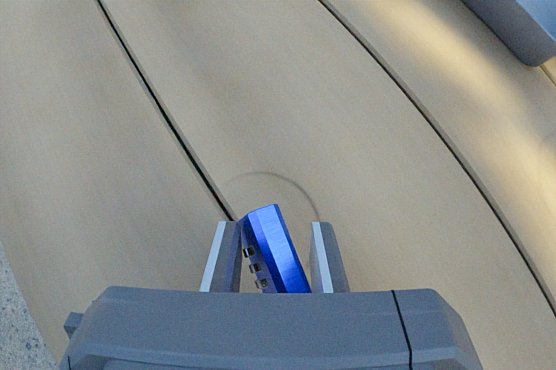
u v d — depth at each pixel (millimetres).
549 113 250
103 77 238
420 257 213
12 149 220
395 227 218
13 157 219
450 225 220
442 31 264
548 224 223
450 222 220
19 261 200
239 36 251
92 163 220
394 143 233
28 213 209
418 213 221
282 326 90
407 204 222
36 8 258
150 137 227
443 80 250
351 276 209
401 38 259
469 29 268
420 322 90
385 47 255
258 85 240
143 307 94
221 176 222
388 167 228
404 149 233
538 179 233
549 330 201
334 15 267
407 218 220
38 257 201
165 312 93
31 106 230
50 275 199
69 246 205
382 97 243
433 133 237
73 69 240
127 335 85
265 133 231
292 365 81
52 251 203
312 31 255
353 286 207
